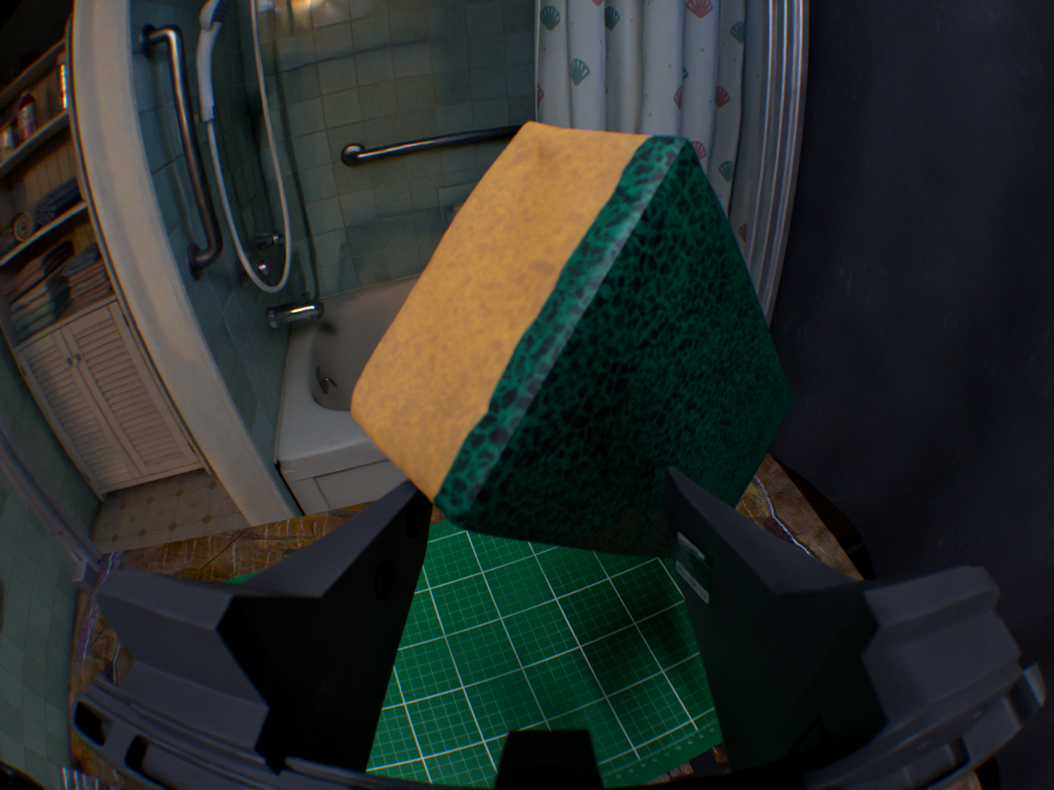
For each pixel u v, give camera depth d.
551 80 0.787
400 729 0.320
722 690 0.085
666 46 0.702
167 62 0.527
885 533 0.388
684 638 0.374
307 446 1.036
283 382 1.212
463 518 0.079
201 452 1.430
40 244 0.959
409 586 0.107
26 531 0.845
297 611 0.063
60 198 0.785
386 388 0.098
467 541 0.461
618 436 0.100
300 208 1.356
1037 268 0.185
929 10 0.172
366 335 1.603
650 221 0.080
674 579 0.419
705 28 0.712
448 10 1.112
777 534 0.448
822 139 0.338
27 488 0.301
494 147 1.444
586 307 0.078
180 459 1.400
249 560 0.441
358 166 1.342
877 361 0.368
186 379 0.768
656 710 0.328
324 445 1.037
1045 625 0.185
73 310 0.983
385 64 1.167
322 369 1.364
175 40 0.451
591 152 0.088
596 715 0.329
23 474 0.296
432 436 0.086
